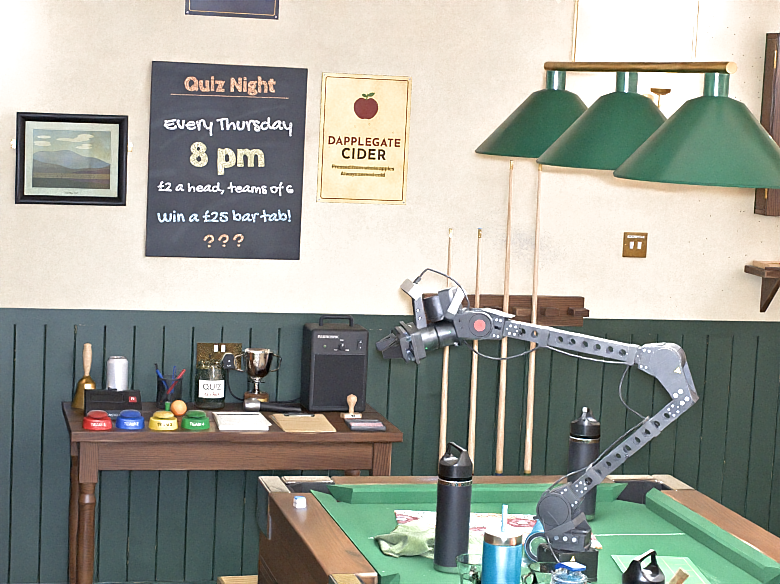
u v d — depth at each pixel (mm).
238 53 5748
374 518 4268
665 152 3085
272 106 5775
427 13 5875
